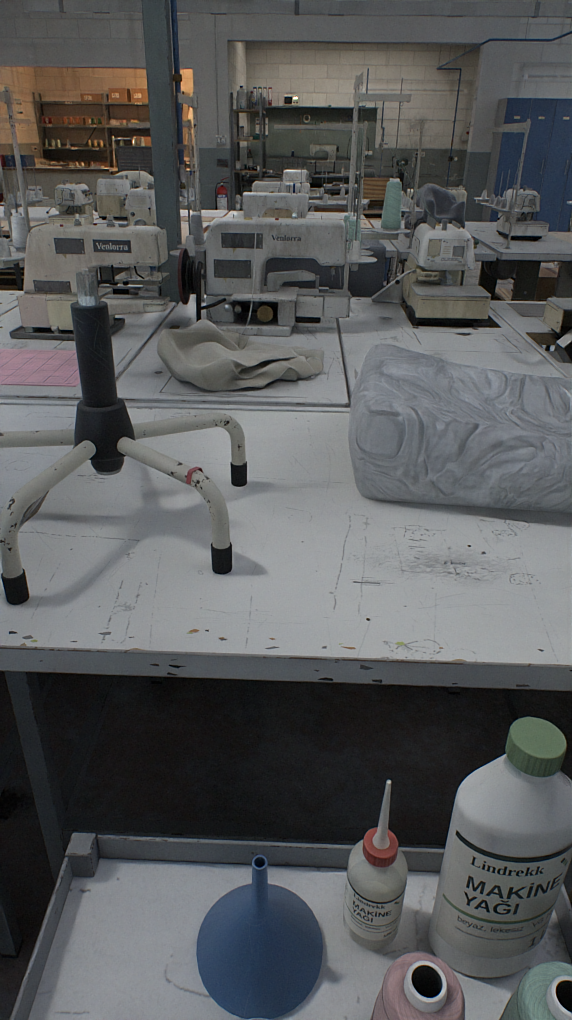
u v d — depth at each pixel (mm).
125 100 11360
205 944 528
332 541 1044
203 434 1414
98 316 925
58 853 1086
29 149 11355
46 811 1038
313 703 1805
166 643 828
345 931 554
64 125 11544
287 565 983
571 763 1642
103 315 931
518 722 450
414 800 1544
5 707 1779
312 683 1872
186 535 1054
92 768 1610
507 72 8555
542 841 445
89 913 564
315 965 520
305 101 11359
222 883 588
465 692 1849
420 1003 410
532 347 2009
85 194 4455
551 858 456
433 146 11607
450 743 1692
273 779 1590
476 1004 508
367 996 512
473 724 1748
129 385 1650
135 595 914
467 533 1070
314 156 11725
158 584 937
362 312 2383
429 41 8431
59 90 11588
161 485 1204
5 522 848
